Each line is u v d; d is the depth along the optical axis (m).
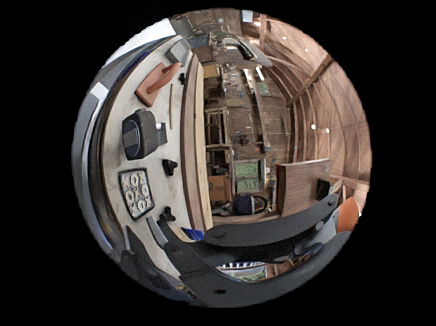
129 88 0.095
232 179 3.064
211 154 4.225
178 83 0.327
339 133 0.730
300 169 0.613
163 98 0.252
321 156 1.667
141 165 0.182
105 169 0.069
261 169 3.856
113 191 0.083
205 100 4.251
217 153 4.199
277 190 0.755
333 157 1.095
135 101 0.138
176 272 0.106
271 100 3.915
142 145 0.121
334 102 0.512
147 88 0.147
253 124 4.032
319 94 1.159
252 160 4.030
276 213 0.682
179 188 0.345
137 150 0.122
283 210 0.626
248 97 4.014
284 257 0.056
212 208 3.932
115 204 0.076
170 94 0.282
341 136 0.651
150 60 0.099
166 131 0.288
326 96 0.819
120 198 0.099
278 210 0.715
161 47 0.081
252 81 3.995
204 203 0.533
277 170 0.756
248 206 0.798
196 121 0.505
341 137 0.658
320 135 1.706
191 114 0.440
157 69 0.150
